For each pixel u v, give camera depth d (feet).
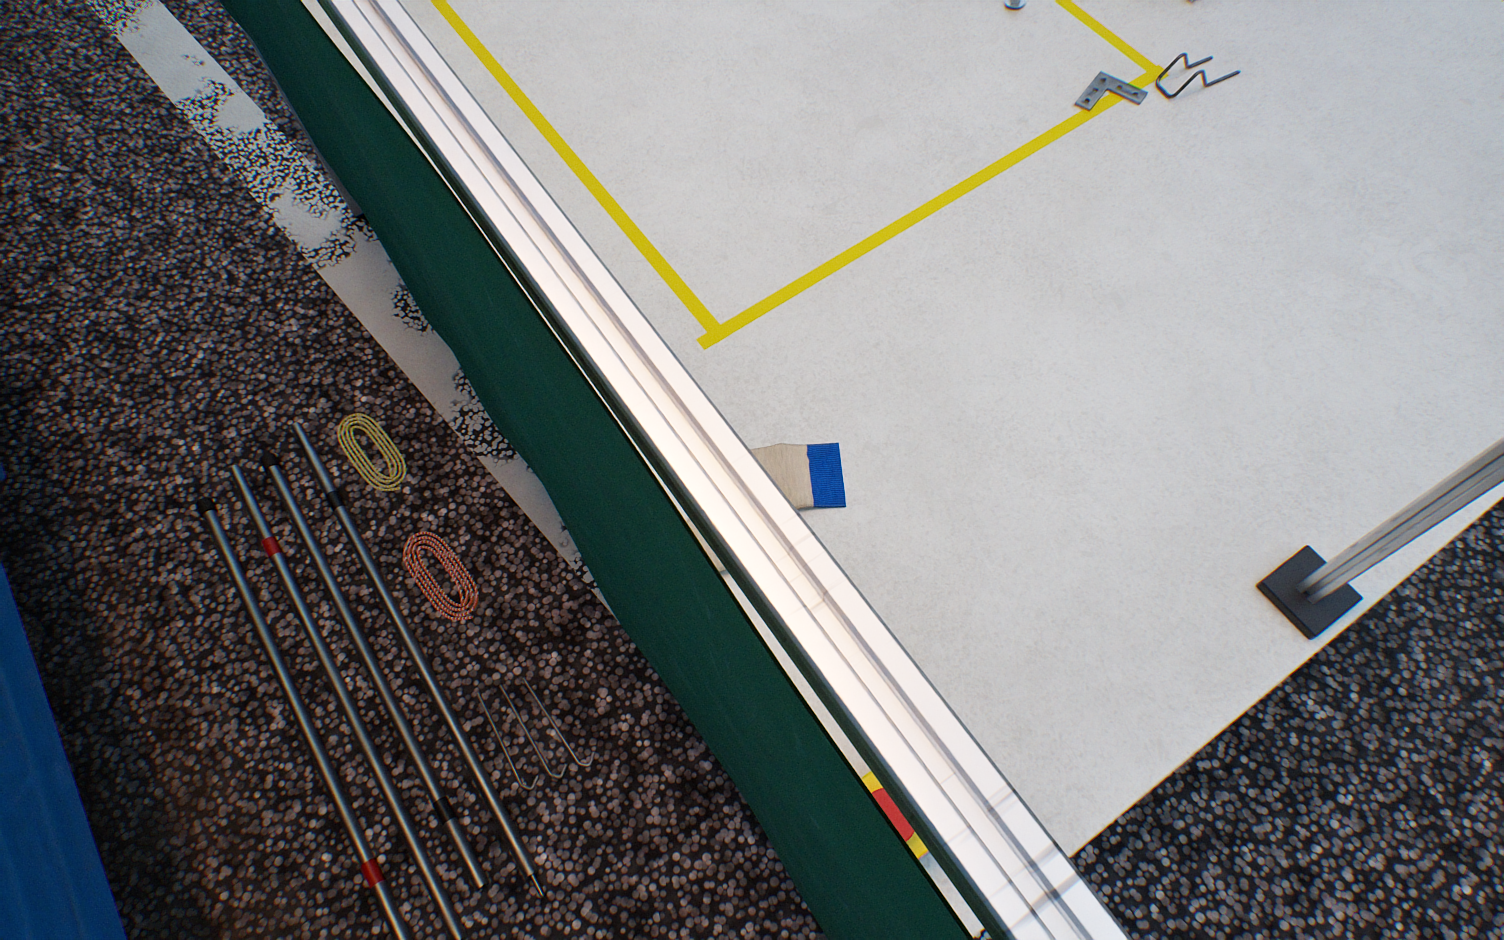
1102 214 3.359
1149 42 3.734
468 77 3.769
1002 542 2.819
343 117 1.550
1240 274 3.224
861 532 2.848
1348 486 2.864
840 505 2.883
